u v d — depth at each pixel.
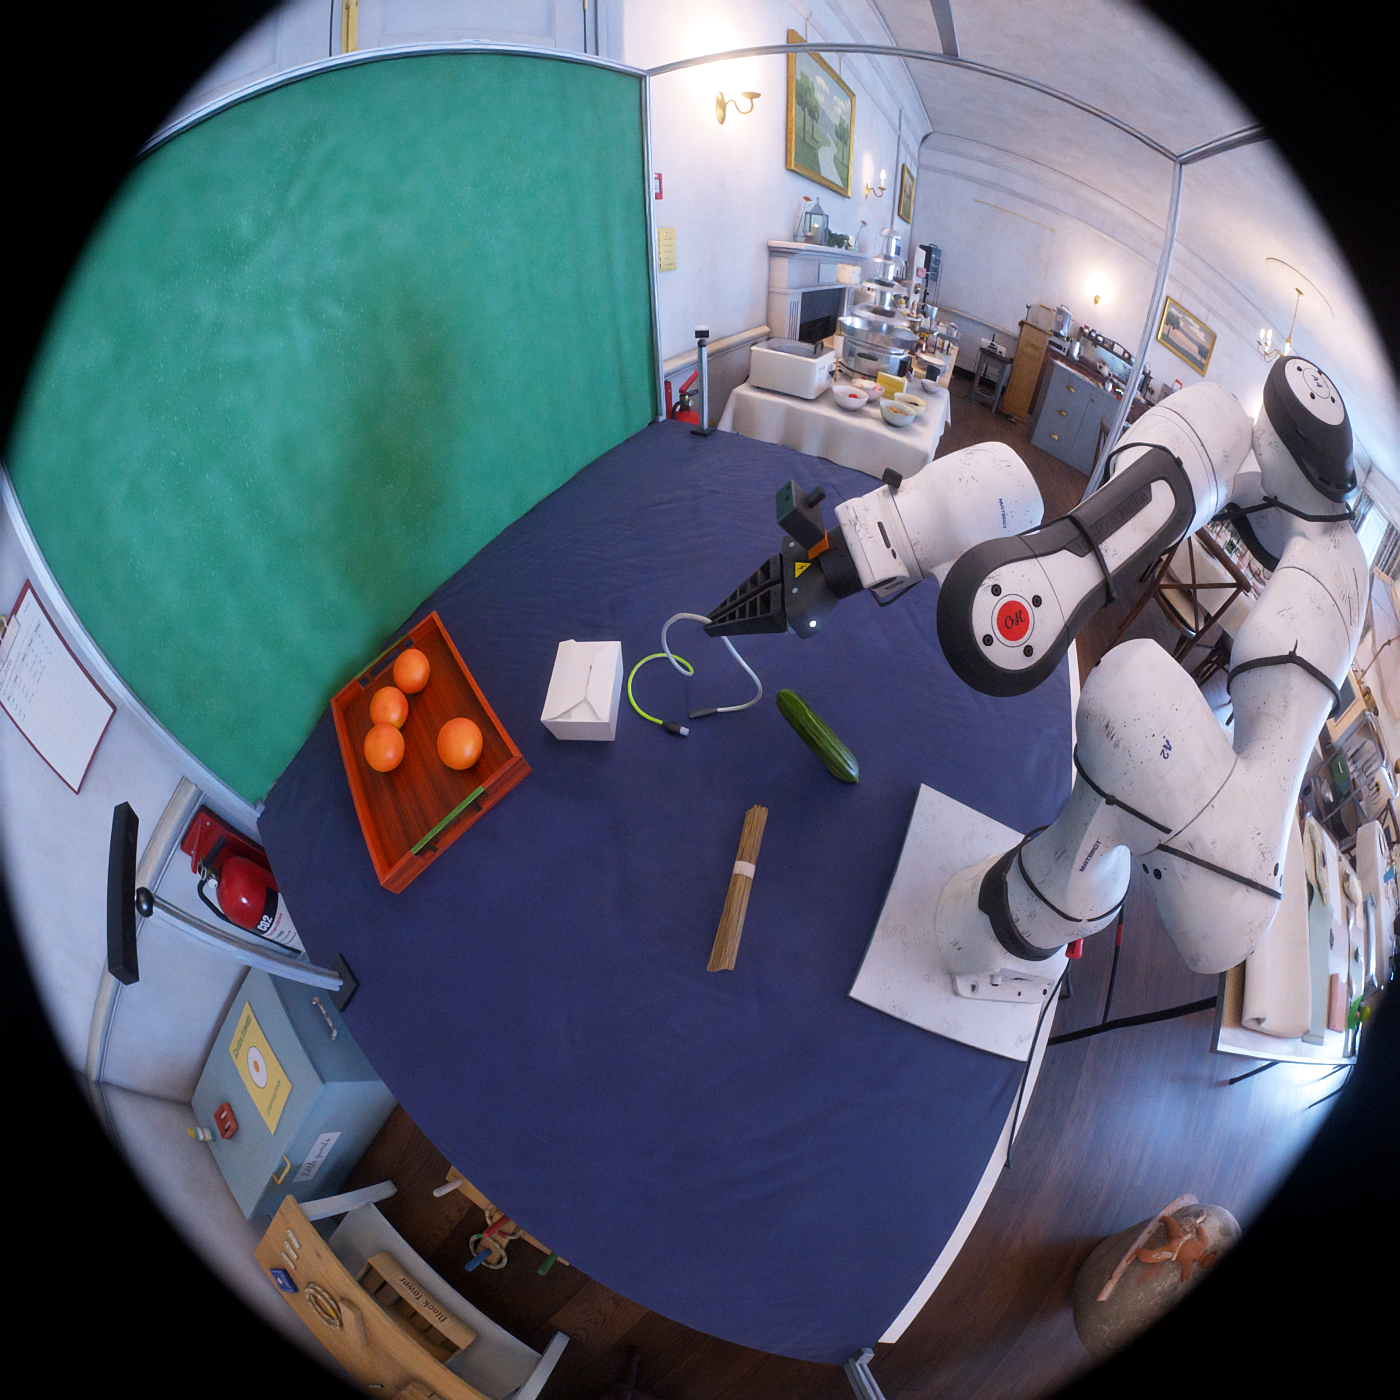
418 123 0.249
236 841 0.494
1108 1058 0.637
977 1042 0.335
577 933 0.451
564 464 1.022
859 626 0.735
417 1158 0.564
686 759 0.591
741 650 0.704
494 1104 0.312
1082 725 0.231
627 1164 0.288
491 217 0.499
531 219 0.574
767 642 0.714
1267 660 0.106
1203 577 1.048
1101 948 0.879
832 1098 0.333
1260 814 0.091
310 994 0.620
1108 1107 0.523
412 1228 0.386
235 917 0.397
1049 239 2.563
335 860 0.465
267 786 0.511
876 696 0.648
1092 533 0.196
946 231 3.341
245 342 0.245
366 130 0.186
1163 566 1.182
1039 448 3.257
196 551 0.295
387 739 0.531
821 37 0.758
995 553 0.232
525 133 0.419
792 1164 0.287
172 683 0.288
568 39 0.328
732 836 0.527
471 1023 0.370
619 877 0.495
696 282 1.265
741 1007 0.404
